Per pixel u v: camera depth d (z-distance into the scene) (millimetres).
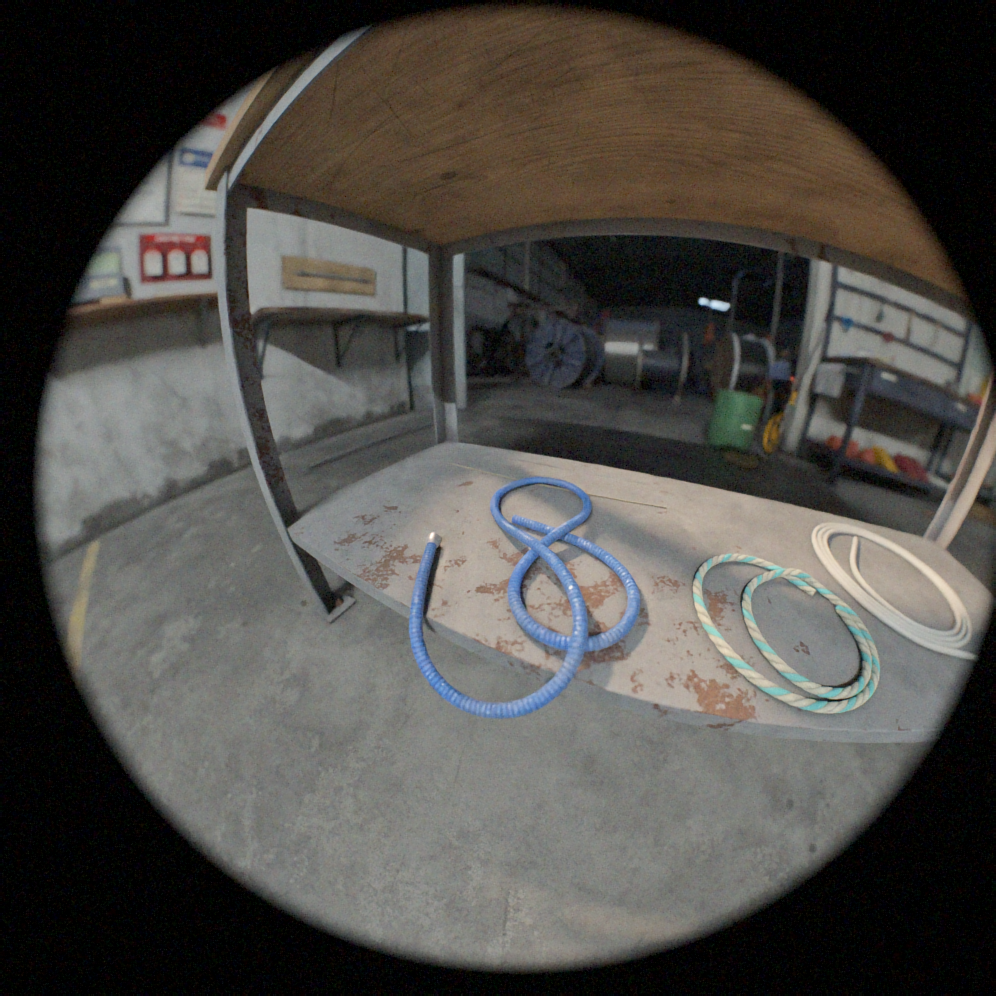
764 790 200
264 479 351
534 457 728
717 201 289
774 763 229
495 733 336
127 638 278
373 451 1494
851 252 245
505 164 281
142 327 568
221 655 352
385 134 187
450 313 679
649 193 320
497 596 308
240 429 1198
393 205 370
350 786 233
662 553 376
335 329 1603
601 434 1885
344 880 122
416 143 216
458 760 295
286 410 1451
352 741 293
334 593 558
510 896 137
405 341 2352
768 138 126
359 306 1716
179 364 794
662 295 16441
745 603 266
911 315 784
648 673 216
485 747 316
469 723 348
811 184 160
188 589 468
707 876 125
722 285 11776
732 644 230
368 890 119
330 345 1614
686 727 321
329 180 250
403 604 290
